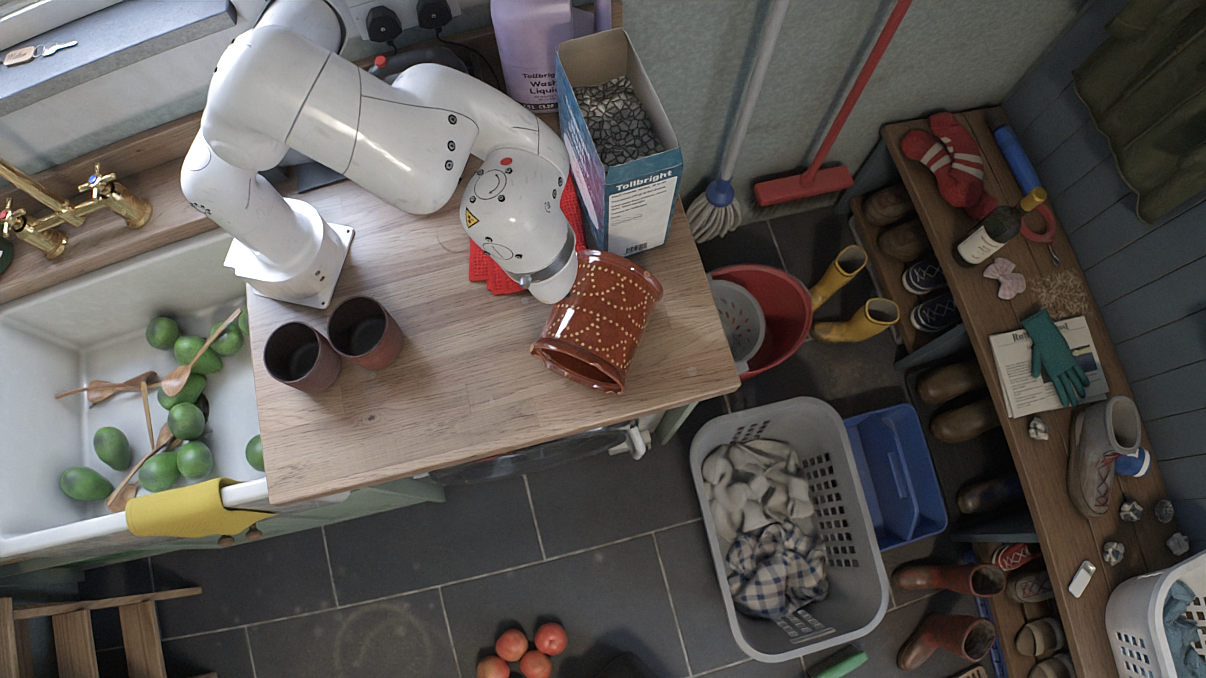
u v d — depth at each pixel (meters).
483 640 1.575
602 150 0.732
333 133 0.422
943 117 1.393
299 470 0.792
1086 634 1.129
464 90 0.473
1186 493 1.154
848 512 1.452
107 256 0.893
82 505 1.006
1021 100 1.397
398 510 1.664
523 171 0.503
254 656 1.553
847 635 1.321
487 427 0.807
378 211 0.890
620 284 0.731
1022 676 1.419
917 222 1.669
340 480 0.789
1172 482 1.189
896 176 1.709
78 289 0.919
